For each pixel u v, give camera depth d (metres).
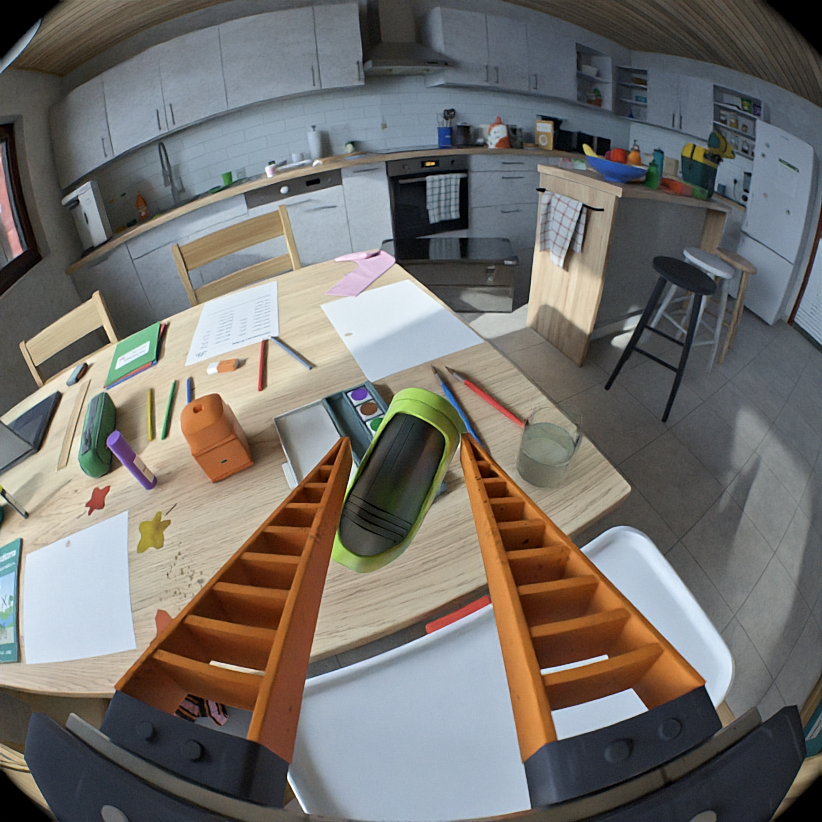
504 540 0.093
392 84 1.938
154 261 1.682
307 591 0.077
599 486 0.394
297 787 0.169
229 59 1.177
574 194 1.256
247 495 0.418
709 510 1.069
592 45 1.927
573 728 0.206
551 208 1.358
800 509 0.936
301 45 1.299
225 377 0.592
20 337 0.896
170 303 1.905
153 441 0.493
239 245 1.068
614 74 2.231
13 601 0.244
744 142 1.493
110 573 0.327
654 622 0.262
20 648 0.196
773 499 1.019
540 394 0.510
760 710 0.439
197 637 0.061
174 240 1.671
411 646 0.269
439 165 2.048
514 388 0.522
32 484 0.427
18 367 0.873
